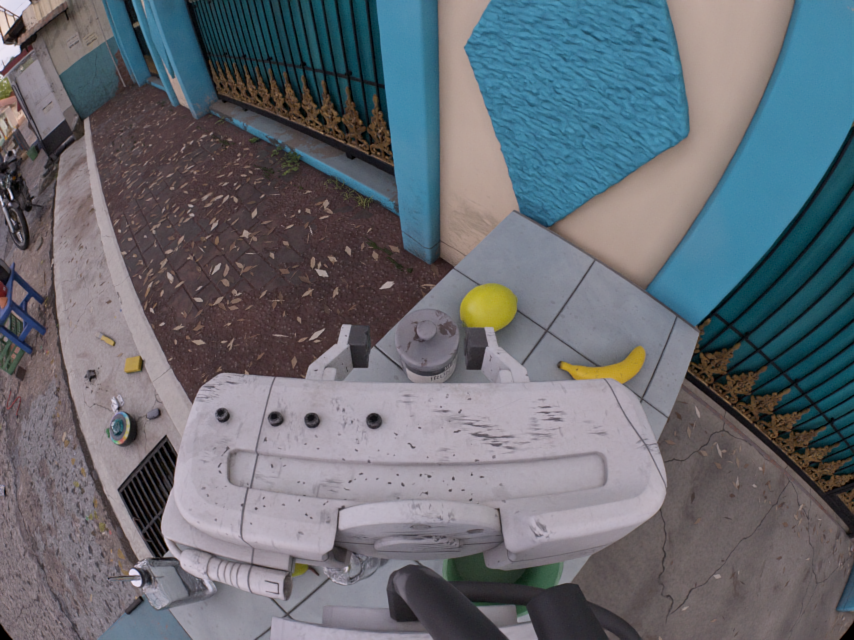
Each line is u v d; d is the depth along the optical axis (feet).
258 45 4.051
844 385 1.837
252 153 5.241
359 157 4.450
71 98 8.362
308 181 4.667
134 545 2.565
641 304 1.910
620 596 2.779
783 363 2.605
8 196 5.805
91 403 3.532
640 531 3.203
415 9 1.632
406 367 1.582
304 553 0.303
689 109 1.195
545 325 1.864
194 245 4.156
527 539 0.293
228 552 0.302
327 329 3.414
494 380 0.586
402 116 2.440
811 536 2.295
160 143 6.057
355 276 3.744
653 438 0.385
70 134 9.520
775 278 2.281
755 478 3.224
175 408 2.970
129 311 3.627
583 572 3.035
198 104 6.181
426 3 1.606
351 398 0.451
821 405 2.254
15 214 5.972
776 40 0.605
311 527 0.309
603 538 0.310
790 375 2.569
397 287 3.649
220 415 0.398
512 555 0.322
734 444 3.578
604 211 2.019
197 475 0.334
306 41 3.397
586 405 0.449
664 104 1.216
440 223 3.399
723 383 3.543
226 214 4.434
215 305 3.623
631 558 3.032
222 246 4.104
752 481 3.213
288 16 3.283
